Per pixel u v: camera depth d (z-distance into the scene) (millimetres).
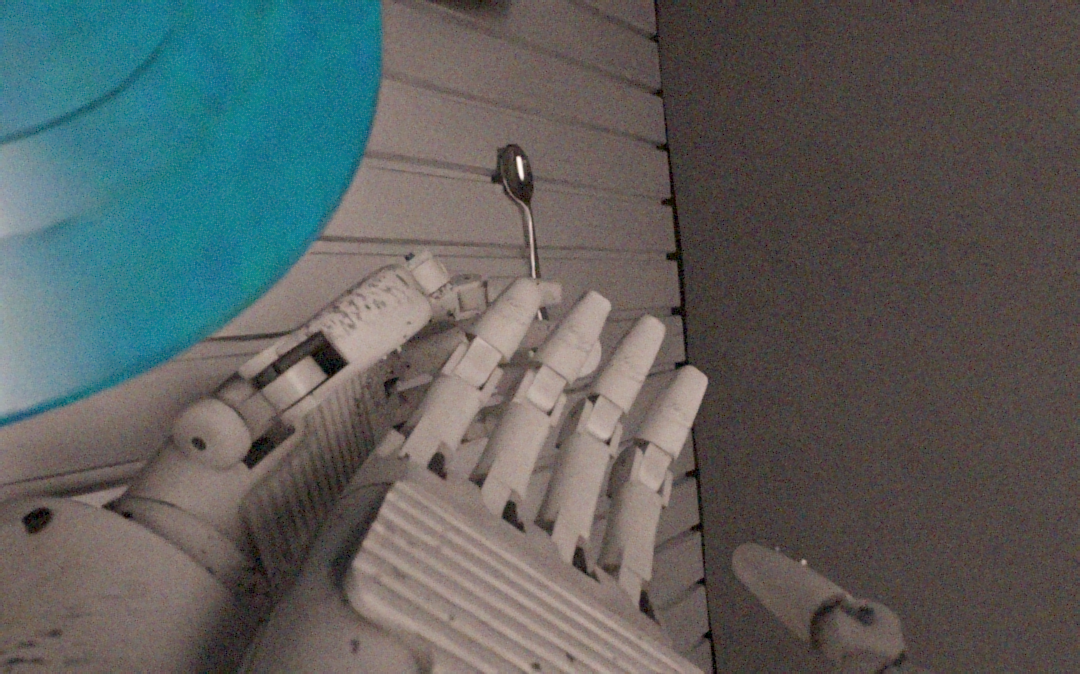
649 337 177
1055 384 357
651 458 167
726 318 526
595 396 170
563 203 452
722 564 543
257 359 126
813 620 120
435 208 372
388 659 65
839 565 464
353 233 333
